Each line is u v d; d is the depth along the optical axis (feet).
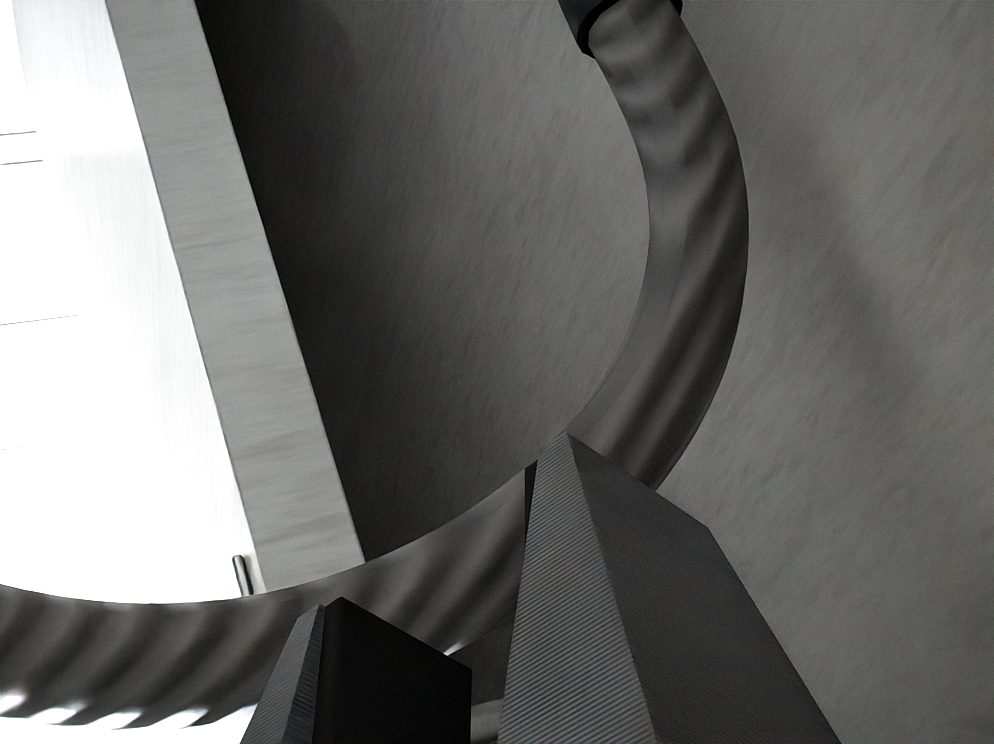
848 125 1.985
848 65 1.967
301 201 4.217
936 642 1.974
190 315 2.345
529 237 2.914
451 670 0.411
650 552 0.338
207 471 2.552
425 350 3.508
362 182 3.736
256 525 2.197
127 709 1.367
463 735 0.401
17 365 7.491
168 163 2.461
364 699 0.384
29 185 6.441
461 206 3.194
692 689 0.296
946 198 1.835
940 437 1.908
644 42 1.866
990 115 1.748
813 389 2.141
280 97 4.256
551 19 2.702
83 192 3.998
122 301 3.511
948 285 1.854
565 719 0.290
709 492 2.441
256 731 0.381
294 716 0.375
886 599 2.057
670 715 0.279
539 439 3.006
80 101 3.499
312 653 0.390
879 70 1.913
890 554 2.035
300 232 4.267
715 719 0.292
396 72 3.422
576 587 0.316
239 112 4.666
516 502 1.525
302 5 3.962
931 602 1.971
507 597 1.491
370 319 3.829
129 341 3.552
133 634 1.372
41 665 1.346
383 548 3.999
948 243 1.843
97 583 9.710
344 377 4.092
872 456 2.040
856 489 2.083
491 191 3.044
